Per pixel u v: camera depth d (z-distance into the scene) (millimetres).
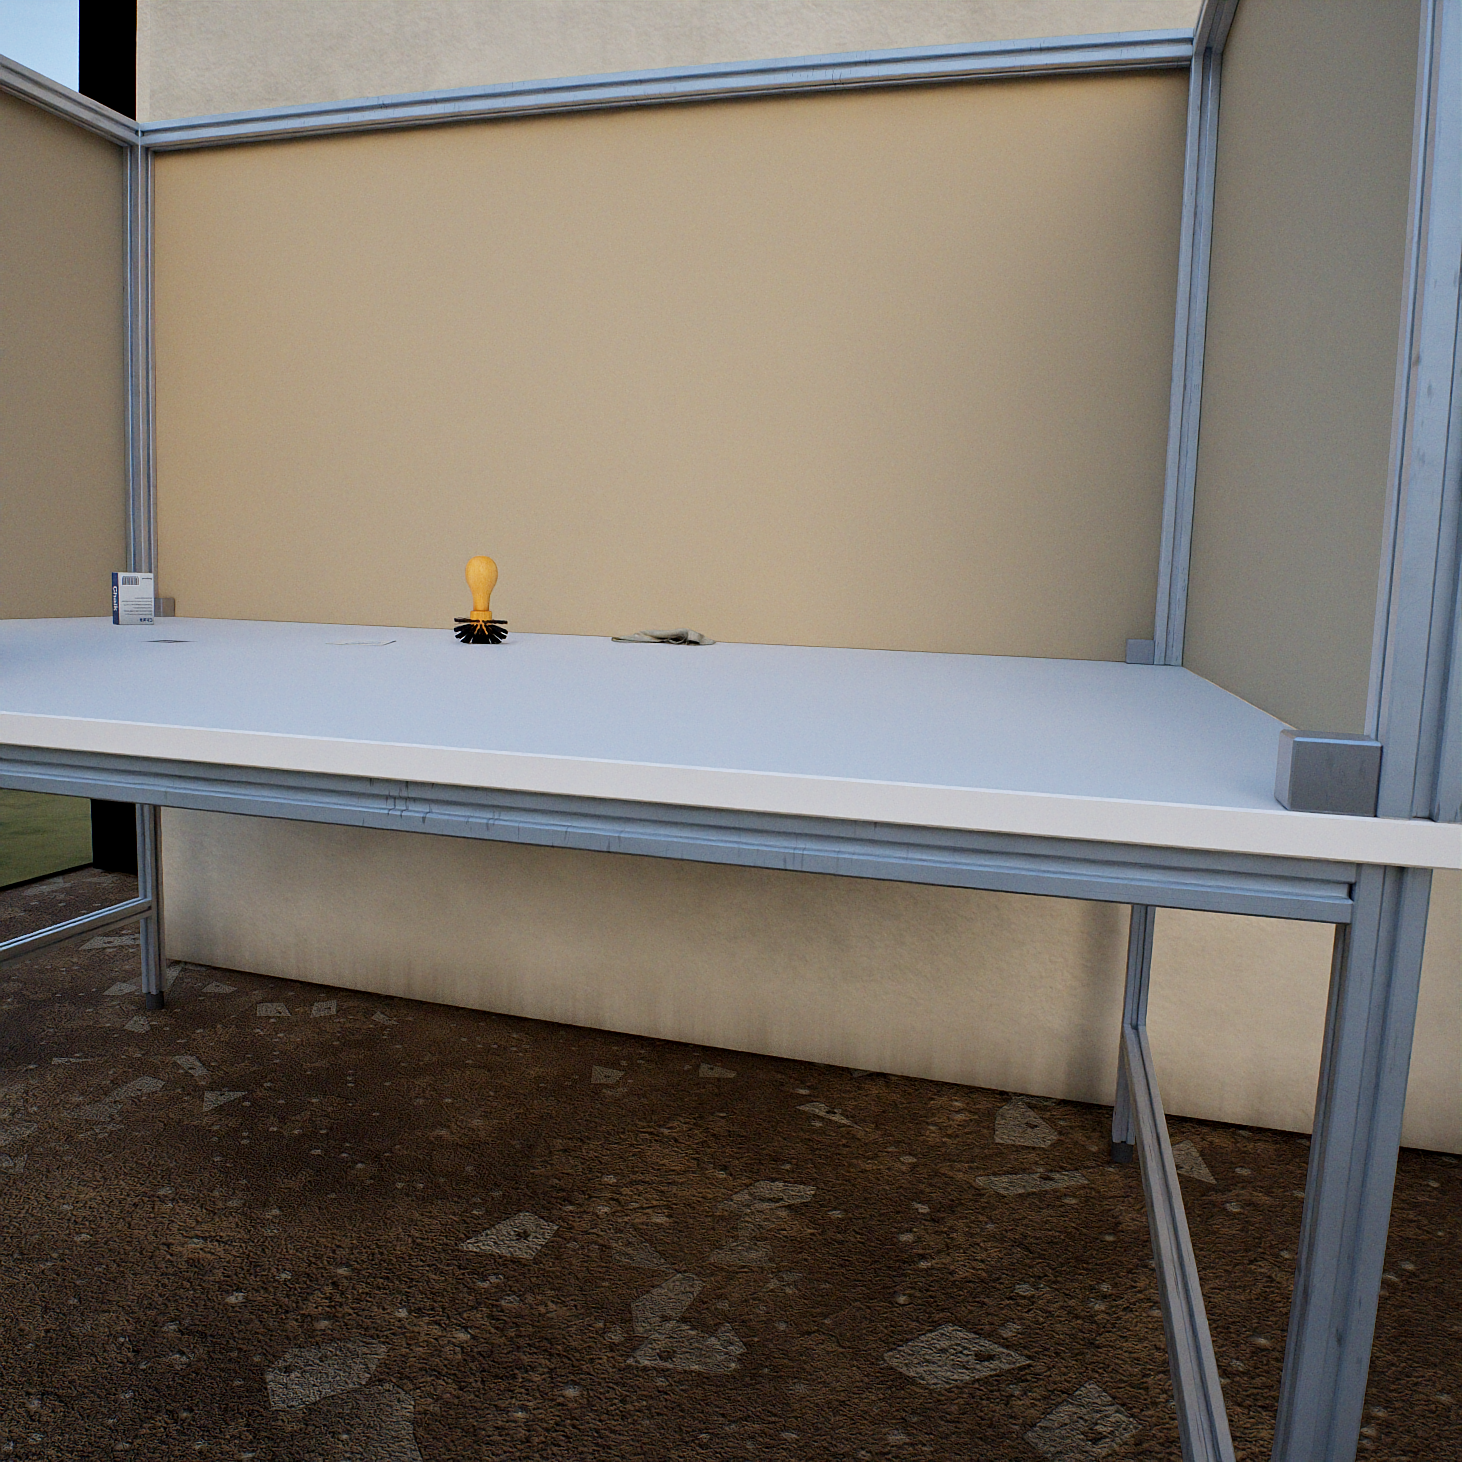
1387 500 552
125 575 1855
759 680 1191
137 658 1208
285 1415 1183
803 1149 1810
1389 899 554
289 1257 1465
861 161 1781
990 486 1782
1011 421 1763
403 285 2010
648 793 633
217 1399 1200
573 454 1958
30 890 3057
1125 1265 1512
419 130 1972
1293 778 546
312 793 711
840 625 1867
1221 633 1333
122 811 3209
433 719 785
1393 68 717
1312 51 974
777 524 1877
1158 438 1709
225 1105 1879
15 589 1942
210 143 2070
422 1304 1382
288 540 2125
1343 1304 579
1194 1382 950
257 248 2080
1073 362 1730
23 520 1948
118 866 3234
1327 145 902
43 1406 1172
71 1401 1183
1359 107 802
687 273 1873
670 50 2003
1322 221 909
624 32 2024
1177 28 1607
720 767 624
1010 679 1323
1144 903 578
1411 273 530
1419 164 524
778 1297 1424
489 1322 1354
